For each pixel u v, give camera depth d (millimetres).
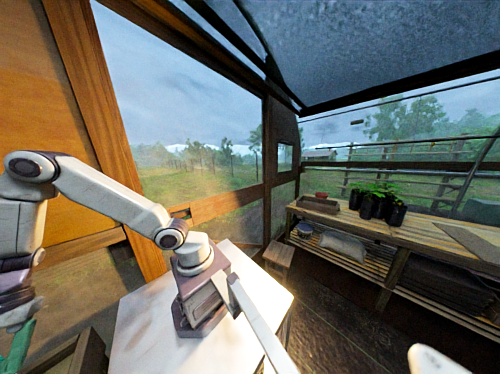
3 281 217
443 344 761
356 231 943
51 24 292
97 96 369
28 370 270
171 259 409
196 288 313
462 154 6801
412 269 837
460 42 485
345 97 966
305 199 1529
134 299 456
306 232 1397
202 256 365
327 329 864
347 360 720
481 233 782
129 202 273
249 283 517
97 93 368
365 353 743
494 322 649
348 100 1007
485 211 2127
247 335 357
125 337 352
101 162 399
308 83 848
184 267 351
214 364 304
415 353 60
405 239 777
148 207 295
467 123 23785
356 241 1244
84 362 289
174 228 320
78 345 311
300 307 1008
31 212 220
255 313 194
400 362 701
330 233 1395
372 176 8483
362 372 674
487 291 671
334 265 1407
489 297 646
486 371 650
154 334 360
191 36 448
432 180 6485
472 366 670
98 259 1453
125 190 282
